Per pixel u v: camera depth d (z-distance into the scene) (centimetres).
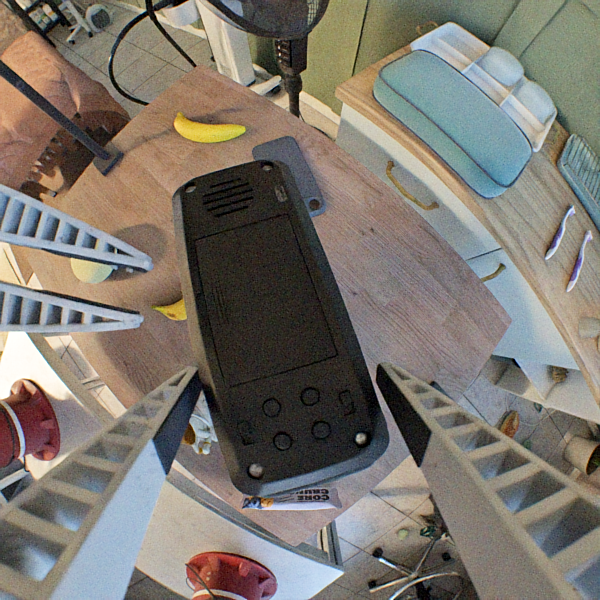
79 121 88.3
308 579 40.0
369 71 41.8
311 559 40.8
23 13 92.4
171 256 43.1
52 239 8.1
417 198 56.4
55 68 61.9
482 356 41.6
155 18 57.5
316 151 44.0
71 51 135.2
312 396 8.1
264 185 10.7
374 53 71.7
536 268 39.2
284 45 54.5
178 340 42.3
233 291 9.2
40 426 39.5
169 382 8.7
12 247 122.7
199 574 37.5
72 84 70.5
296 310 9.1
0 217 6.9
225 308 9.0
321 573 40.1
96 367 42.1
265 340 8.7
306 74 106.6
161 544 40.7
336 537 52.0
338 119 121.9
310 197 42.3
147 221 43.6
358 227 43.1
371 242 42.9
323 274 9.6
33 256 43.6
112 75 73.5
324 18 68.7
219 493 40.5
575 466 99.0
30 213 7.2
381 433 8.1
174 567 40.2
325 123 124.6
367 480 40.5
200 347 8.8
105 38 134.7
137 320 8.8
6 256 122.3
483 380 116.0
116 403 117.0
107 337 42.4
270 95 126.2
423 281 42.5
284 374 8.4
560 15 23.9
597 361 37.7
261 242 9.9
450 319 42.1
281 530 39.9
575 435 111.9
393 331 42.1
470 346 41.7
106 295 42.9
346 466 7.8
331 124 124.6
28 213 7.0
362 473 40.6
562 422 112.9
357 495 40.3
